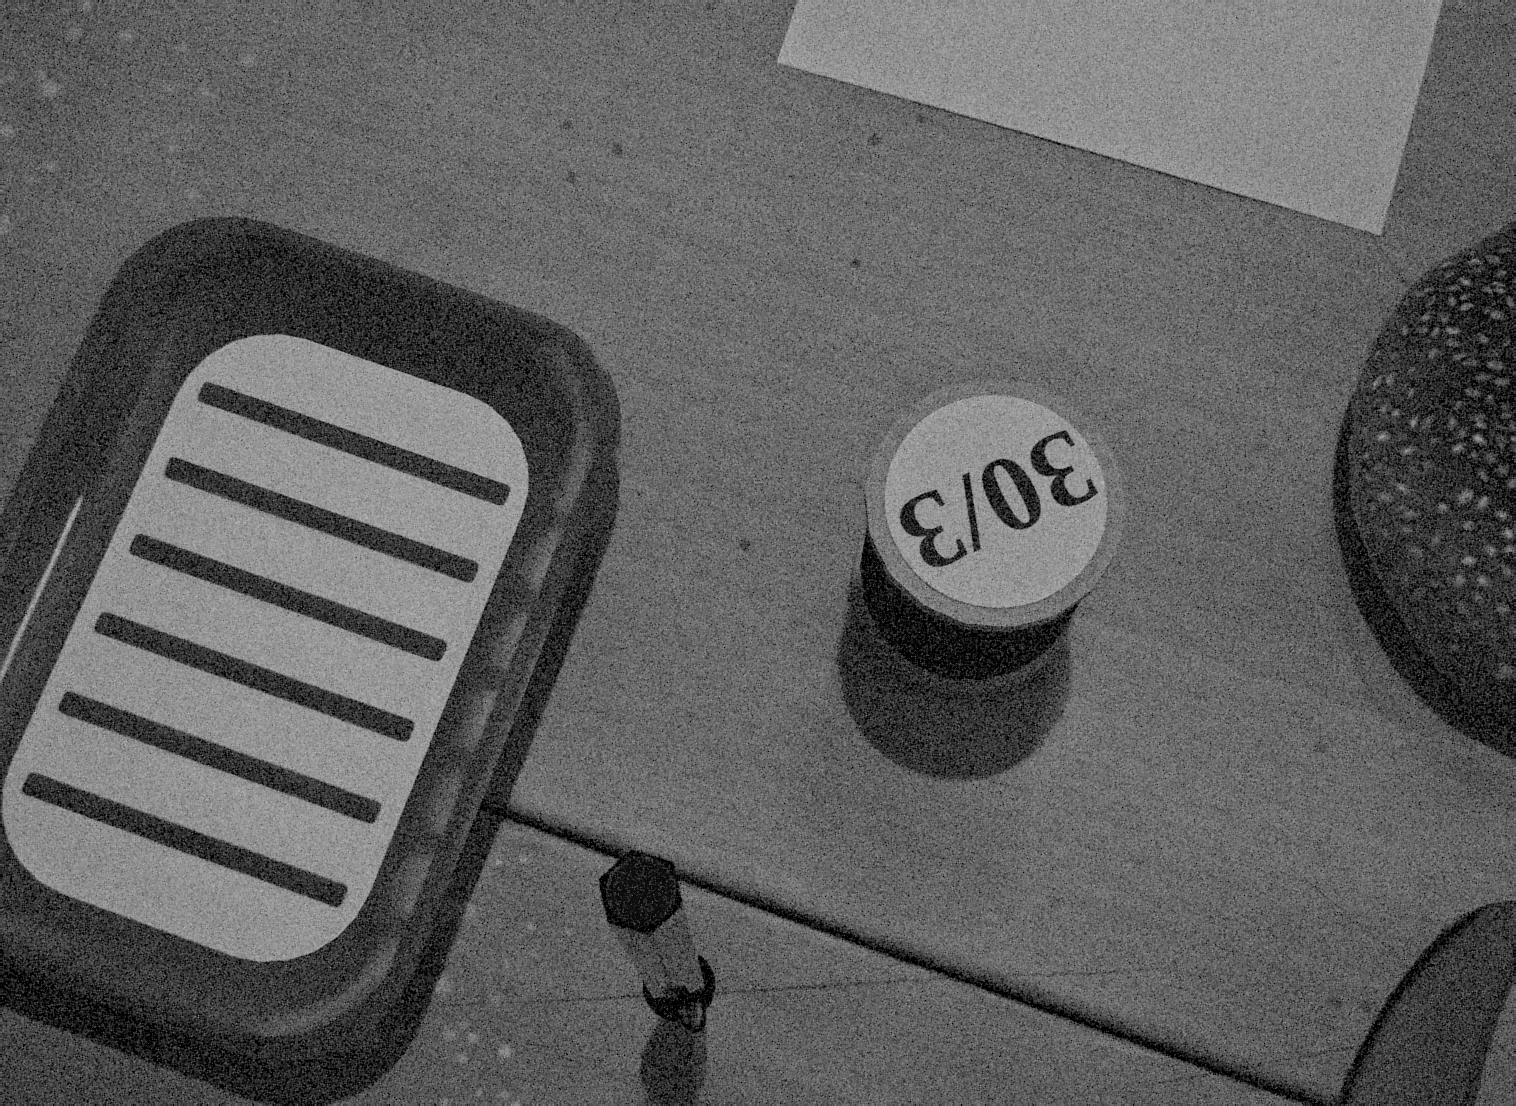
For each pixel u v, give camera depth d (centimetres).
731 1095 35.8
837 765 37.1
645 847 36.8
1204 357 39.0
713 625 37.7
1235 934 36.5
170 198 39.6
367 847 35.9
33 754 36.2
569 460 37.2
